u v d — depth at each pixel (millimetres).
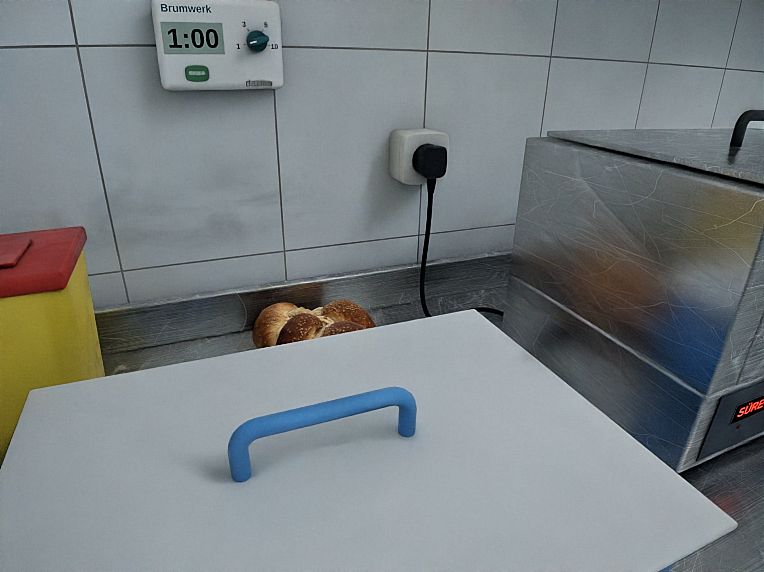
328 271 689
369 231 689
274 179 609
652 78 776
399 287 722
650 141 475
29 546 219
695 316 375
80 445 281
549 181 508
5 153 488
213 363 363
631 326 435
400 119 641
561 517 243
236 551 222
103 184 537
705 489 415
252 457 278
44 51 467
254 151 586
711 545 364
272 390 335
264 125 579
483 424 307
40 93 480
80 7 465
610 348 462
